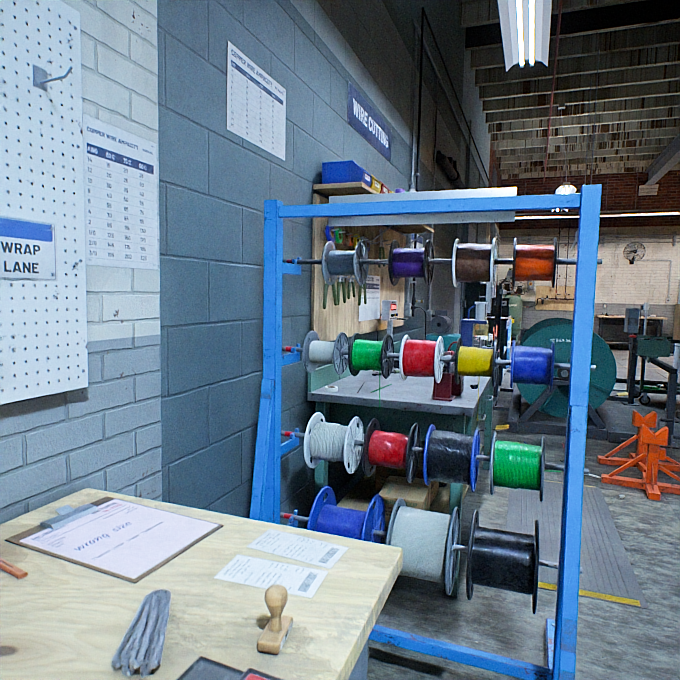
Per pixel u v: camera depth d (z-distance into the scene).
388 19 3.404
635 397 6.952
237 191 1.799
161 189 1.436
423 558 1.794
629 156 11.951
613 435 4.763
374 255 3.296
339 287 2.641
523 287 13.929
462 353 1.766
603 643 1.996
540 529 2.935
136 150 1.338
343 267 1.890
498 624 2.099
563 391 5.141
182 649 0.674
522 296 14.214
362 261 1.897
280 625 0.690
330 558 0.911
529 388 5.250
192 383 1.612
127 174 1.313
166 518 1.048
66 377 1.136
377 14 3.179
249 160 1.863
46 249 1.072
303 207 1.746
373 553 0.933
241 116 1.796
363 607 0.772
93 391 1.246
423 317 4.986
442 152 5.513
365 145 3.085
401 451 1.848
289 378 2.263
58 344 1.115
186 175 1.535
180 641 0.689
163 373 1.482
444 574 1.777
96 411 1.258
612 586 2.367
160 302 1.455
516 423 5.051
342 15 2.638
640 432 4.065
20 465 1.075
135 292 1.362
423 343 1.818
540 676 1.590
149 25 1.362
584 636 2.035
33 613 0.742
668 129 10.103
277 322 1.816
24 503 1.088
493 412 5.912
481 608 2.204
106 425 1.290
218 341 1.735
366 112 3.063
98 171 1.225
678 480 3.548
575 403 1.489
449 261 1.789
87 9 1.176
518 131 10.475
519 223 14.102
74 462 1.204
